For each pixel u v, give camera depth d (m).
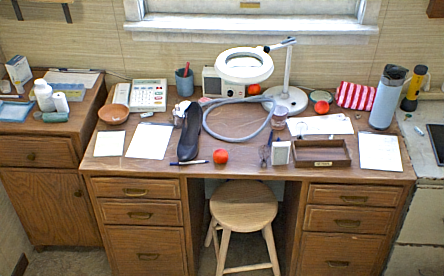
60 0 1.741
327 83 2.087
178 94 2.048
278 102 1.966
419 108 2.003
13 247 2.193
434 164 1.756
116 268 2.131
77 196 1.972
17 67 1.941
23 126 1.792
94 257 2.346
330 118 1.923
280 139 1.834
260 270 2.284
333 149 1.780
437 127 1.895
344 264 2.020
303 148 1.785
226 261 2.322
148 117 1.938
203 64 2.050
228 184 2.070
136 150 1.786
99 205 1.847
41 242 2.243
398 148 1.782
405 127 1.914
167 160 1.747
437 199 1.755
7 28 1.995
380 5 1.836
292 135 1.849
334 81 2.079
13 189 2.004
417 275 2.074
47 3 1.911
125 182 1.753
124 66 2.078
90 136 1.943
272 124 1.869
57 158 1.872
